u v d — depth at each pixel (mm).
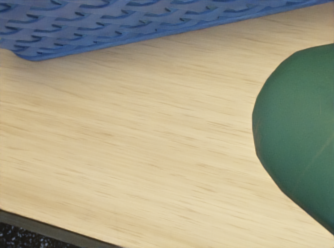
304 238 325
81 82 380
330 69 107
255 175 338
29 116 389
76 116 378
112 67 375
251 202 336
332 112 103
